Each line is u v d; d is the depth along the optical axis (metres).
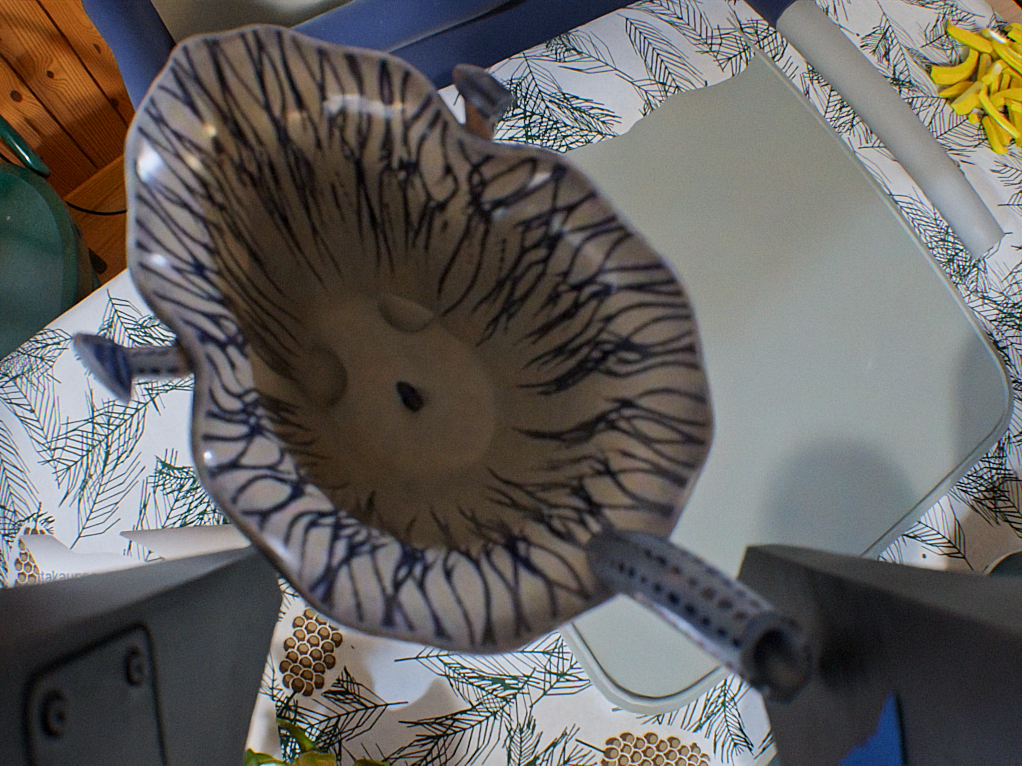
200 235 0.101
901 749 0.052
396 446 0.142
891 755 0.053
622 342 0.109
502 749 0.274
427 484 0.140
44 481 0.299
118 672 0.052
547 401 0.133
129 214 0.091
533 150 0.104
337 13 0.326
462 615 0.093
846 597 0.067
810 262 0.328
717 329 0.319
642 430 0.105
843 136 0.351
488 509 0.127
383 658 0.283
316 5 0.522
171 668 0.063
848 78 0.337
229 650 0.079
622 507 0.100
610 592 0.093
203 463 0.090
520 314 0.131
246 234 0.117
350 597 0.090
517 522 0.112
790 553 0.087
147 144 0.094
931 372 0.314
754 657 0.075
